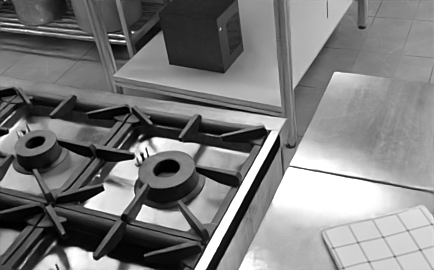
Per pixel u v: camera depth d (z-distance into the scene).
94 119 1.673
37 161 1.541
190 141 1.565
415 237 1.168
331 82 1.657
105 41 2.897
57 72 3.555
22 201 1.375
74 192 1.350
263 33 3.136
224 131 1.511
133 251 1.290
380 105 1.546
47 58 3.709
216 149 1.530
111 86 3.042
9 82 1.830
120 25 3.426
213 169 1.353
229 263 1.286
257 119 1.525
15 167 1.569
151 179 1.395
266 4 3.399
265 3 3.411
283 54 2.435
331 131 1.486
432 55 3.200
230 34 2.845
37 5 3.549
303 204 1.299
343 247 1.172
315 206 1.290
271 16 3.276
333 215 1.263
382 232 1.191
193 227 1.244
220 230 1.237
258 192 1.396
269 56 2.945
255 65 2.895
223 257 1.245
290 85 2.519
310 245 1.206
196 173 1.429
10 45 3.914
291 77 2.513
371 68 3.173
